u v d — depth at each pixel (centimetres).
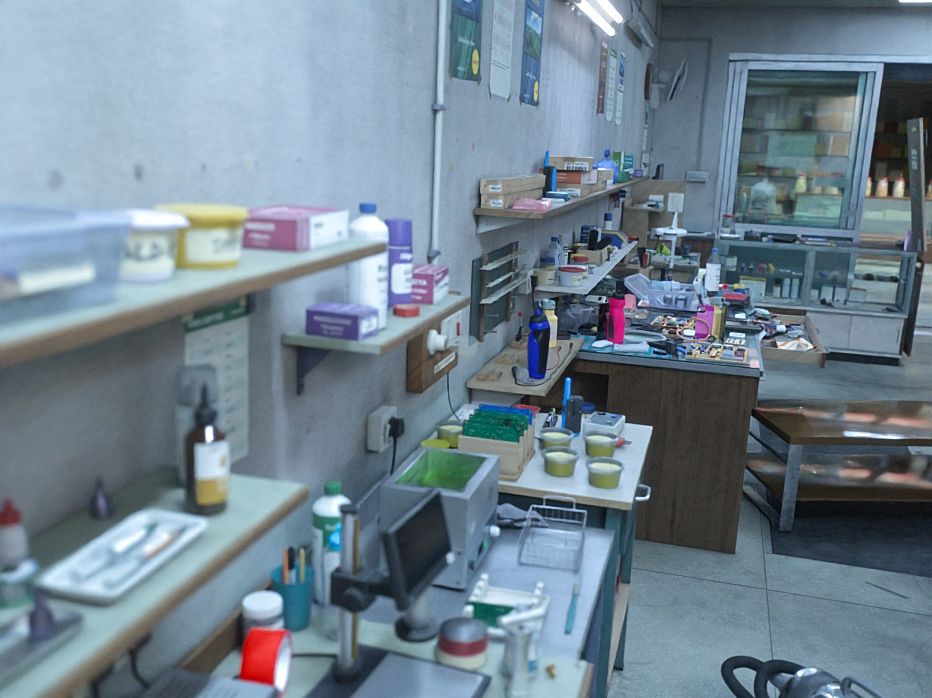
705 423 373.7
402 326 179.3
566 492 224.9
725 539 381.3
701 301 479.1
